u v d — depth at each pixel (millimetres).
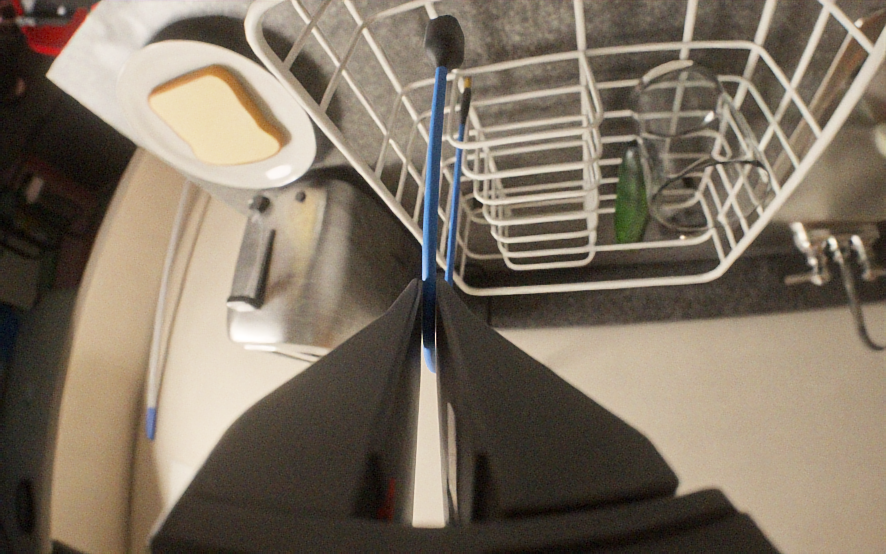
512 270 614
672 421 467
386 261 422
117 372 820
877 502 281
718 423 440
